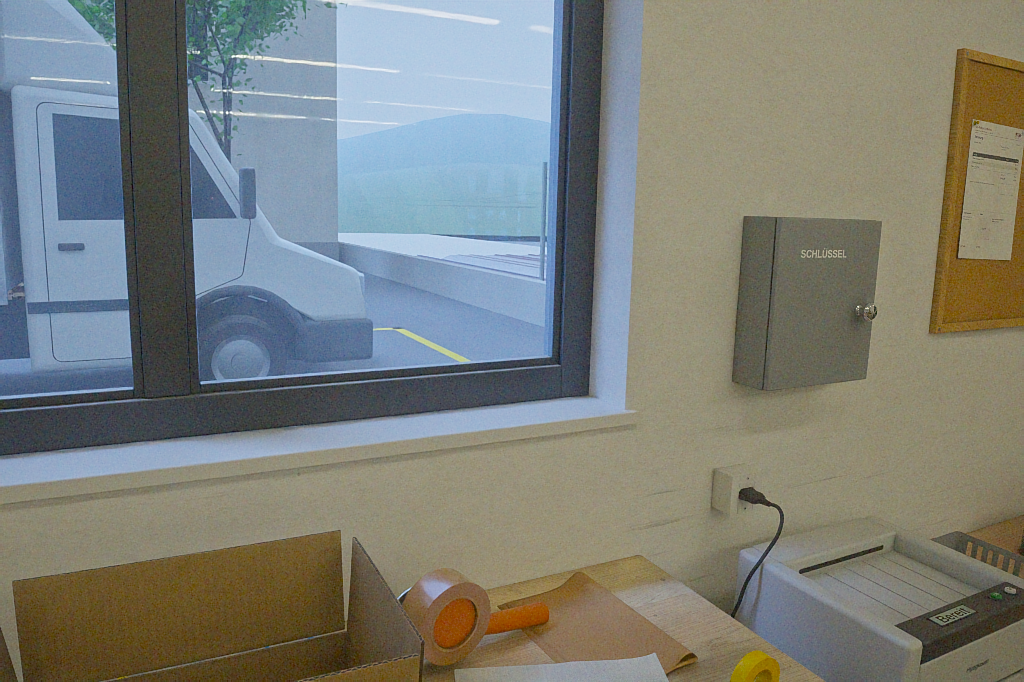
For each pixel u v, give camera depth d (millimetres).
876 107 1412
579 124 1249
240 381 1079
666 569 1354
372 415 1166
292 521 1022
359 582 722
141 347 1011
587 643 1033
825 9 1313
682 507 1346
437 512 1121
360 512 1065
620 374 1256
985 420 1756
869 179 1434
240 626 714
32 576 883
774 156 1312
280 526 1015
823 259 1280
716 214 1273
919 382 1610
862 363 1372
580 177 1266
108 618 659
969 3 1493
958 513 1768
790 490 1472
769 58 1272
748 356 1307
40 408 956
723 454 1372
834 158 1381
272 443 1031
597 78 1251
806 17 1296
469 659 991
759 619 1244
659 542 1335
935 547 1297
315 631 749
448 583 936
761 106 1280
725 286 1308
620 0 1194
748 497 1315
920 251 1540
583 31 1225
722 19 1214
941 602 1176
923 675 1014
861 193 1429
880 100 1414
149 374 1014
